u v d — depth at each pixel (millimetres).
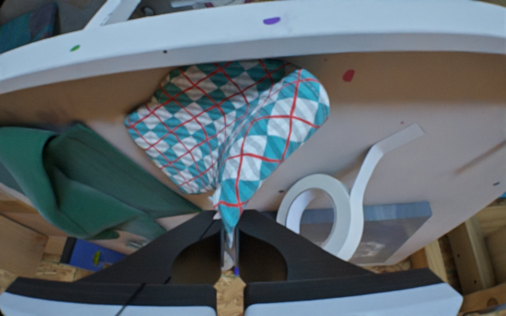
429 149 190
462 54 119
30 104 161
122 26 124
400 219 268
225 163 112
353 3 109
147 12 817
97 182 251
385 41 100
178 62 114
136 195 272
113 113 169
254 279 92
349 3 110
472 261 506
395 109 156
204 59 112
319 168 219
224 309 618
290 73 122
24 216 377
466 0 106
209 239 88
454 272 591
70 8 832
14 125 181
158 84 147
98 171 231
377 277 50
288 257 75
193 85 141
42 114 170
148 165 226
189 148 174
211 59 112
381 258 433
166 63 114
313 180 223
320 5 111
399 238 329
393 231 304
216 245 92
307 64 132
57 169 220
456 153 192
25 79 121
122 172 230
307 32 100
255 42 104
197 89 143
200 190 182
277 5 115
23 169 174
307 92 109
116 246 513
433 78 134
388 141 183
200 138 168
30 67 117
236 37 104
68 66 115
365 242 346
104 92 152
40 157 172
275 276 83
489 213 621
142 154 211
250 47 106
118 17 297
